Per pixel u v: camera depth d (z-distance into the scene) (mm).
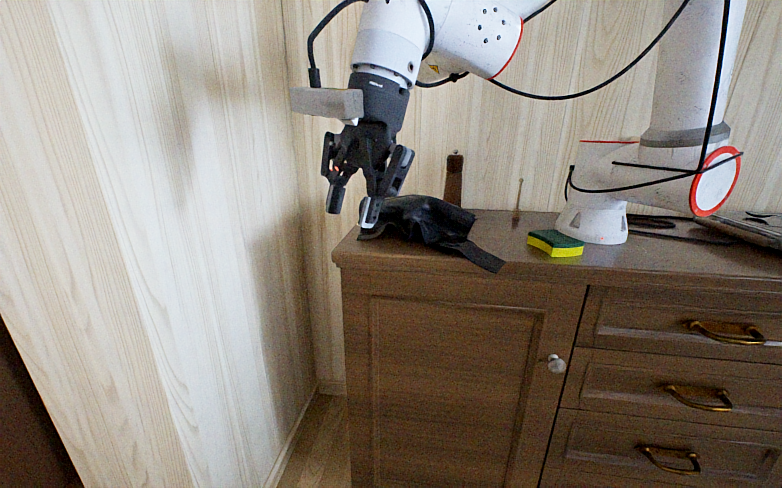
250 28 738
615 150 621
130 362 539
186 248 583
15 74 391
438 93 894
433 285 629
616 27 790
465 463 795
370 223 377
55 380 582
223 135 666
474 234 723
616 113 853
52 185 439
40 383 590
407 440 795
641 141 555
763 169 852
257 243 819
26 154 428
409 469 829
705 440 664
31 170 435
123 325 512
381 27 326
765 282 525
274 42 846
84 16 397
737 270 549
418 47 345
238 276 746
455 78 446
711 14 429
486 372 693
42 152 423
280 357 984
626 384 657
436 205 688
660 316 597
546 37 816
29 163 432
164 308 542
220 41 641
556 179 930
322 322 1217
